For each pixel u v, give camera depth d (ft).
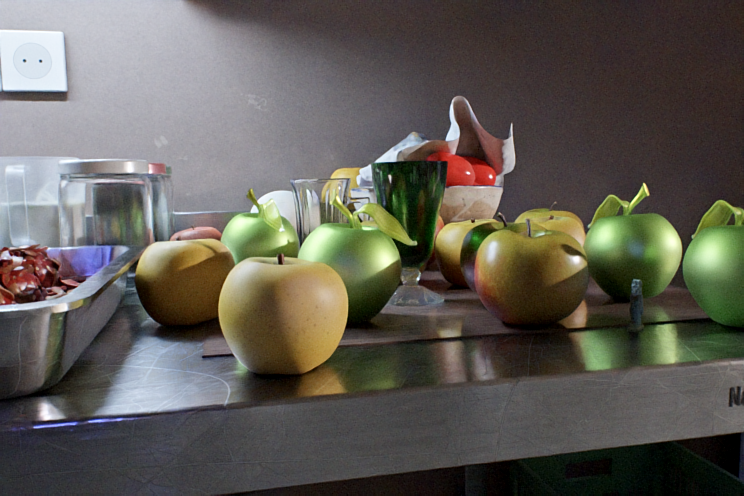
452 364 1.206
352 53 3.340
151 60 3.131
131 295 1.994
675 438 1.198
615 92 3.690
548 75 3.590
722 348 1.283
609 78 3.673
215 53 3.192
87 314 1.274
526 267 1.389
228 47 3.203
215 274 1.518
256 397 1.043
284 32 3.255
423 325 1.501
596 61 3.645
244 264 1.141
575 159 3.677
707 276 1.411
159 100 3.157
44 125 3.056
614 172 3.740
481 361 1.222
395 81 3.404
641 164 3.773
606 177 3.732
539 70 3.575
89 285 1.178
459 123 2.983
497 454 1.120
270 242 1.986
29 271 1.425
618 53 3.670
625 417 1.169
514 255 1.402
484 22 3.478
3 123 3.017
